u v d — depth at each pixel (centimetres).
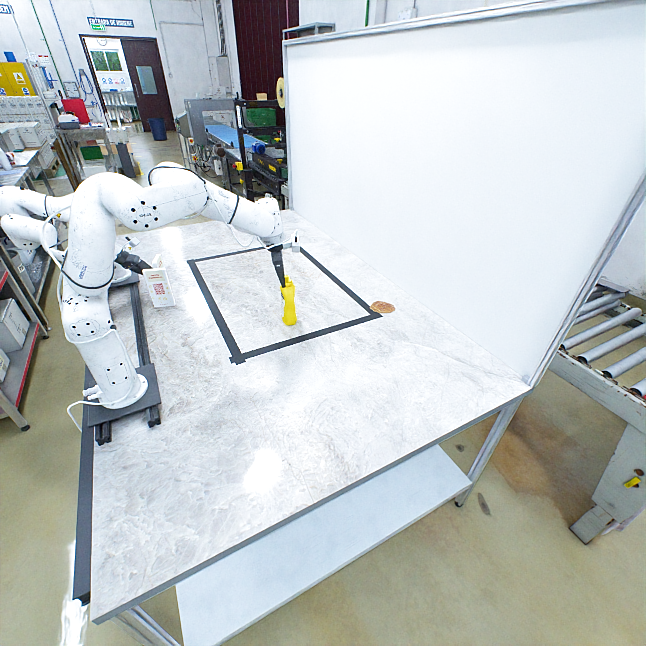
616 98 69.8
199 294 145.3
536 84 82.1
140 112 1045.8
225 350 116.2
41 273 272.4
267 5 703.7
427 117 113.4
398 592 126.3
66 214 130.5
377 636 116.3
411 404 98.0
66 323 74.8
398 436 89.3
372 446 86.8
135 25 928.5
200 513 73.2
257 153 373.5
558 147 81.5
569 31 73.7
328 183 183.4
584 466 167.8
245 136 537.3
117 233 402.5
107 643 114.2
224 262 170.0
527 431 184.0
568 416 192.4
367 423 92.5
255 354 114.7
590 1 67.9
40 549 136.4
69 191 540.2
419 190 125.5
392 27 113.8
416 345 119.4
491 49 89.2
